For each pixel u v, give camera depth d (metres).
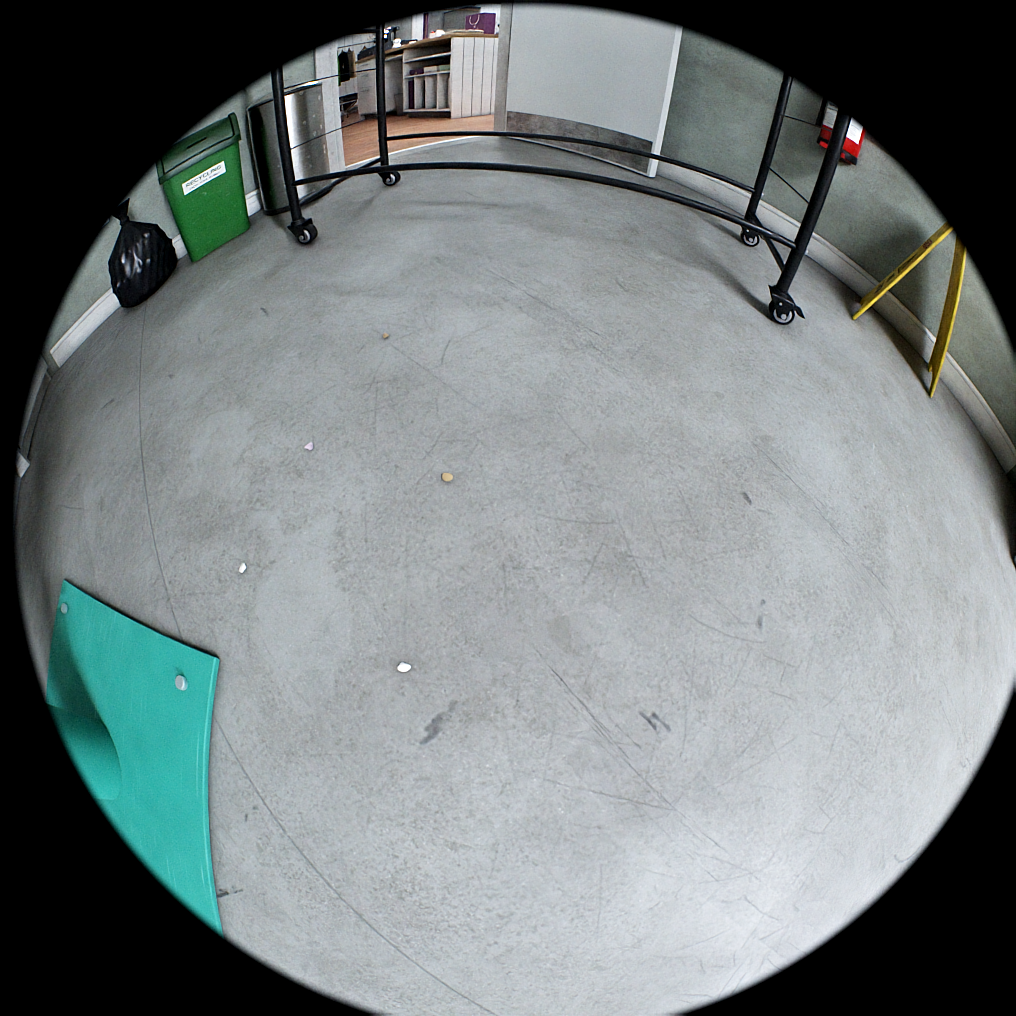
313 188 1.021
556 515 0.515
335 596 0.452
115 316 0.822
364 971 0.223
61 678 0.301
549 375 0.622
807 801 0.349
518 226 0.884
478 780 0.373
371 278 0.750
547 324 0.682
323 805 0.339
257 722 0.372
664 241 0.909
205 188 0.702
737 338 0.719
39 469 0.500
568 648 0.443
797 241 0.581
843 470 0.587
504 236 0.850
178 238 0.896
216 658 0.390
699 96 0.855
